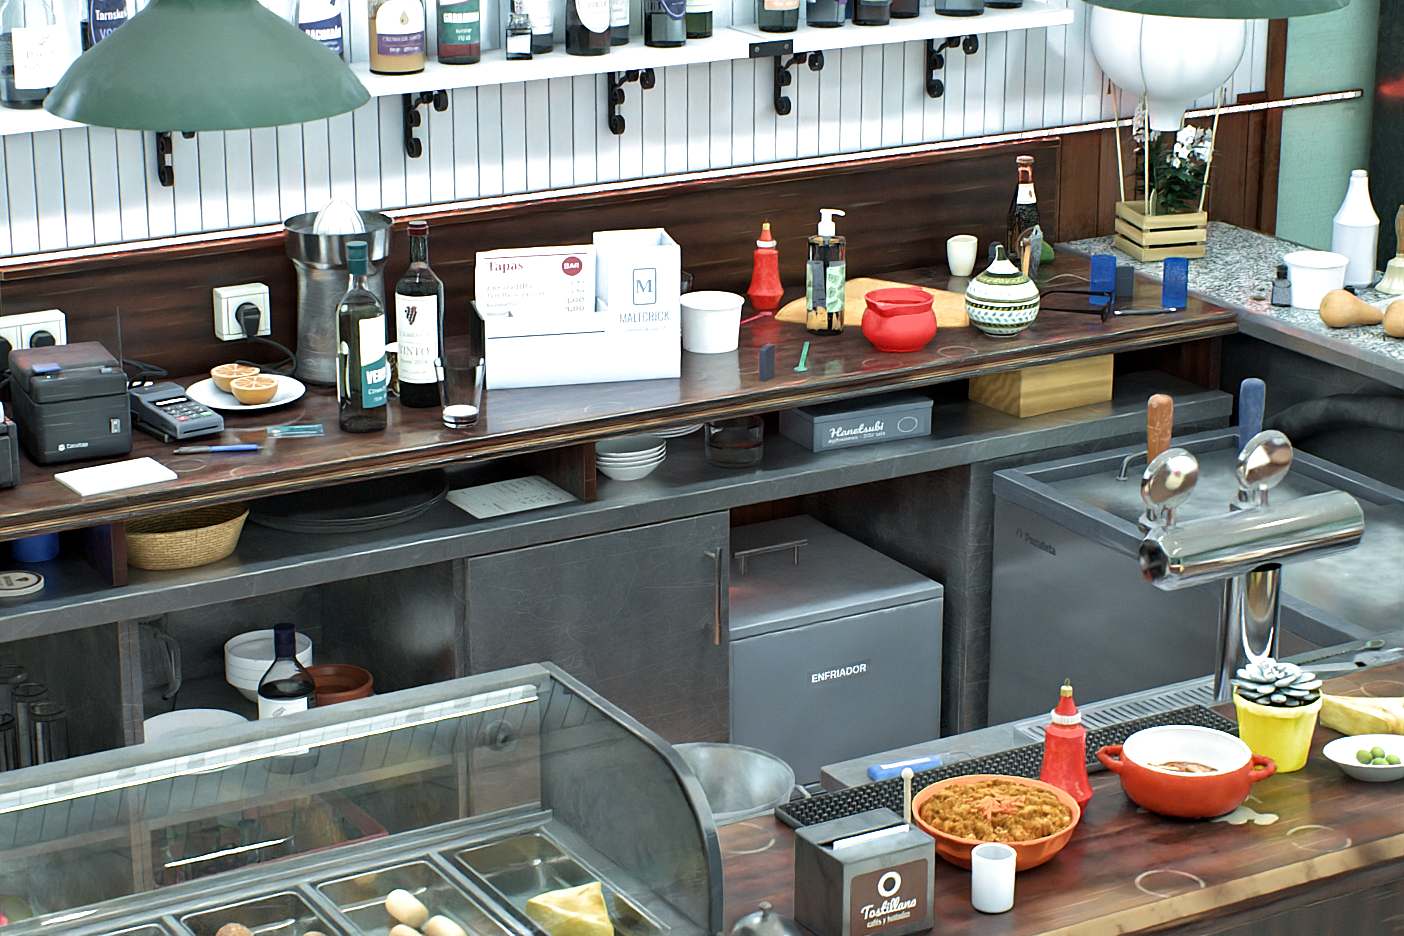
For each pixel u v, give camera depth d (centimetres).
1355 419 533.8
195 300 508.5
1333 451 549.9
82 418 463.6
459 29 509.1
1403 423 523.3
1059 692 523.2
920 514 546.9
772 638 523.0
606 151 542.7
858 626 531.6
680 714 512.6
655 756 301.1
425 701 312.2
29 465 464.8
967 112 579.9
